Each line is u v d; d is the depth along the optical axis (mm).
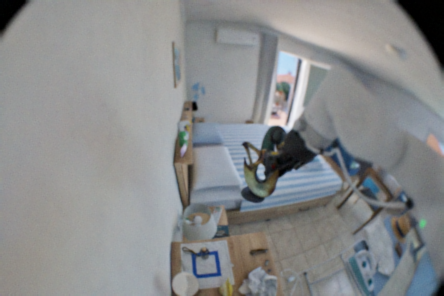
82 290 85
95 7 59
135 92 302
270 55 2159
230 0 886
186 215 835
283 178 1404
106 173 197
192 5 1035
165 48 581
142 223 328
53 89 69
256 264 522
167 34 576
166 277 430
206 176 1256
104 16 90
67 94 93
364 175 1171
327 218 1553
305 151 214
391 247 354
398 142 63
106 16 94
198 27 1796
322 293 858
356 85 83
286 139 246
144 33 273
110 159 210
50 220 76
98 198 169
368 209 1551
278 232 1479
